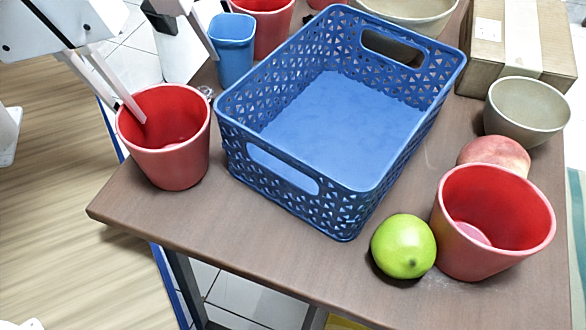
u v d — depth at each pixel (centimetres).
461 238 39.4
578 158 155.4
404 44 62.2
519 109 59.4
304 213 49.0
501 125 53.2
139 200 51.4
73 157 66.9
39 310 52.0
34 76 78.3
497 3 68.4
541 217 41.7
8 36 39.6
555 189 54.4
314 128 58.9
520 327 43.4
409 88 60.5
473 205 48.2
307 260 47.2
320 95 63.2
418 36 55.0
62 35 38.6
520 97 58.7
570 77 57.8
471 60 60.0
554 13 66.9
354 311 43.8
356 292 45.1
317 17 56.8
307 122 59.6
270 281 45.7
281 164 54.8
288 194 48.3
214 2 149.3
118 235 58.6
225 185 53.2
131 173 53.9
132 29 196.3
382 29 57.5
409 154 53.5
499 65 59.3
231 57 57.8
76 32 38.4
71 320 51.4
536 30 63.8
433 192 53.5
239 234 48.9
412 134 43.9
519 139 53.1
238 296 119.4
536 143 53.6
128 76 176.0
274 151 43.2
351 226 45.7
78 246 57.4
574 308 120.1
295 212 50.3
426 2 69.7
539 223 41.7
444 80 56.5
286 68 56.2
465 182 45.8
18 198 61.9
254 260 47.0
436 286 45.8
